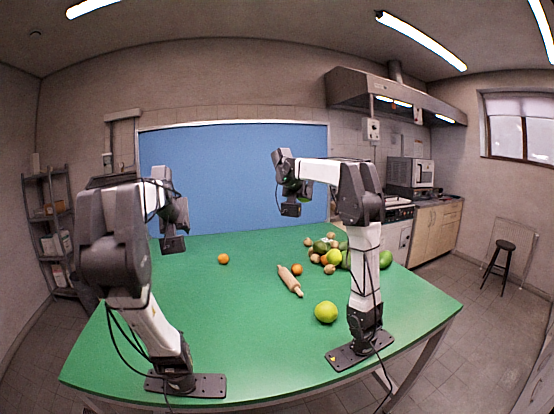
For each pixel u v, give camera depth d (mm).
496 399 347
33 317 973
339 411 812
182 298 698
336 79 1907
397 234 2010
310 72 2076
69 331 1123
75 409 444
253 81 1949
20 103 888
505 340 765
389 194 2502
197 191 1303
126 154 1753
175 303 665
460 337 1079
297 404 902
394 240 2015
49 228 1578
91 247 188
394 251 2052
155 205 369
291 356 459
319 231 1376
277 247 1155
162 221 567
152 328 255
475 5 524
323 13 1345
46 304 1277
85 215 191
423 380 854
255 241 1246
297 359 448
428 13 945
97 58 1387
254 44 1852
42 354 696
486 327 1029
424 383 827
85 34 932
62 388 537
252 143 1324
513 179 1444
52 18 462
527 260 1164
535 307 807
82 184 1659
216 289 769
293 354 466
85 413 465
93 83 1457
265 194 1415
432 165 2126
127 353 403
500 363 602
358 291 429
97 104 1537
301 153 1416
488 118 1806
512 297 1171
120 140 1703
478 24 720
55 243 1409
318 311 568
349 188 402
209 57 1771
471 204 2162
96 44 1172
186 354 336
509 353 618
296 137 1384
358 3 1114
